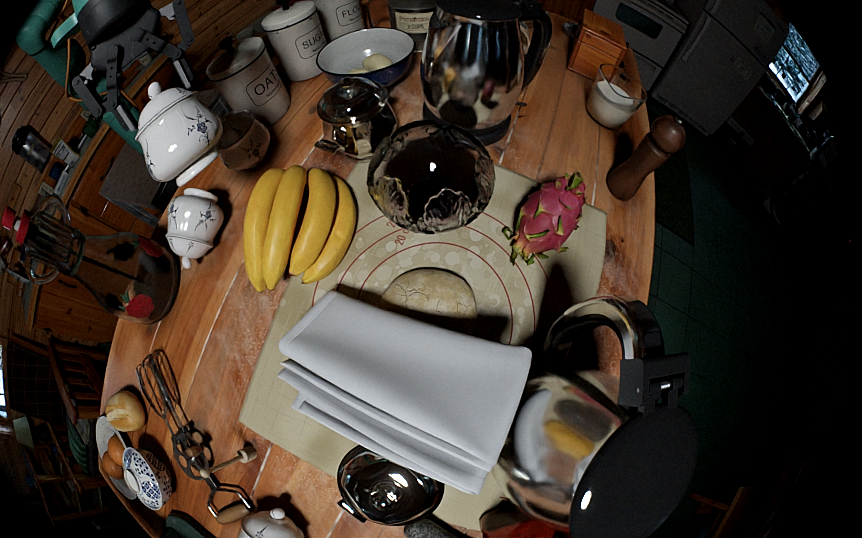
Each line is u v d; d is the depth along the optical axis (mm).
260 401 329
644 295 340
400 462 194
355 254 381
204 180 447
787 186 868
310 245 321
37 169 448
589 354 325
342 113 321
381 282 368
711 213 1305
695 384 1011
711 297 1143
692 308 1143
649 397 112
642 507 85
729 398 924
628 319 144
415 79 482
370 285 368
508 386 211
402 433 205
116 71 114
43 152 447
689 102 1360
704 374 1017
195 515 264
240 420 321
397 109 457
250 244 312
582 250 365
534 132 430
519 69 296
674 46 1076
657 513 81
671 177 1392
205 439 311
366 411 221
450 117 370
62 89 431
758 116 1072
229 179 440
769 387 830
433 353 247
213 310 371
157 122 172
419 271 349
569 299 346
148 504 206
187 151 201
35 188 468
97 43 76
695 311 1135
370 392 220
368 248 383
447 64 291
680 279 1200
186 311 373
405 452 187
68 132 576
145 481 218
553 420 164
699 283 1179
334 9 442
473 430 186
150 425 314
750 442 736
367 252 381
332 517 278
